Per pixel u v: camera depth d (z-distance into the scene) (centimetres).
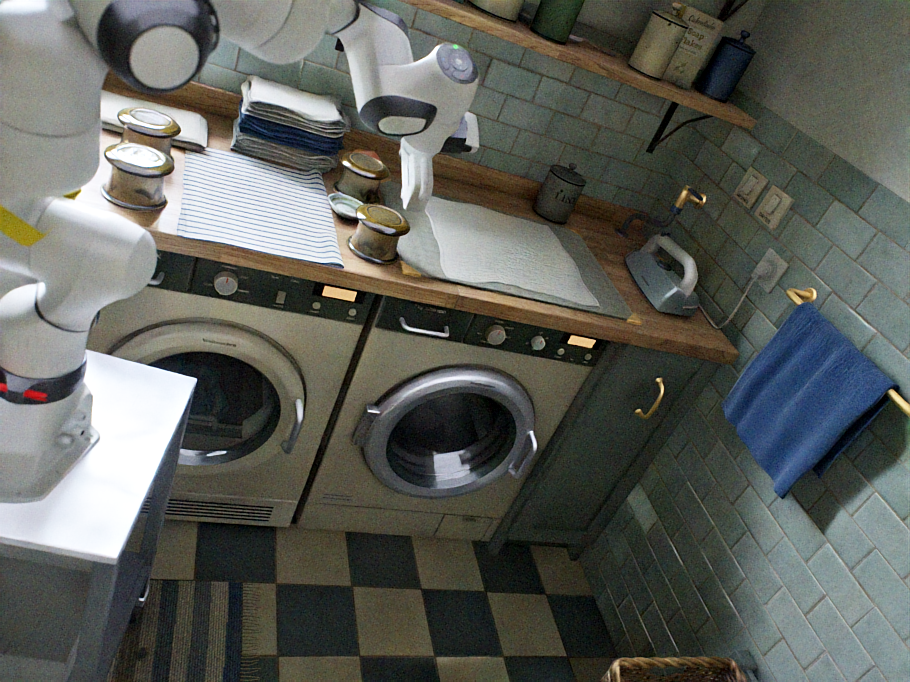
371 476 196.6
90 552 99.6
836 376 149.4
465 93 107.0
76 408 107.7
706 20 183.1
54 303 94.6
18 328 96.6
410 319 166.7
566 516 218.0
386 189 184.0
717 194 204.2
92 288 93.7
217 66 179.9
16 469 100.8
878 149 160.0
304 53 90.2
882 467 146.6
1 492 100.9
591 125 210.3
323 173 179.4
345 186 171.7
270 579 189.8
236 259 139.6
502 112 202.1
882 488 145.9
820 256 168.8
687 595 189.6
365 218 148.8
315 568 197.4
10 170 82.2
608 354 183.8
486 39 189.3
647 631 201.3
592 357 186.1
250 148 171.0
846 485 153.1
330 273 145.8
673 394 195.0
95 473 109.7
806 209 174.7
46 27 73.9
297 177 171.5
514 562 225.6
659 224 213.9
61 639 127.8
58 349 100.1
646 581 204.8
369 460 186.9
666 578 198.0
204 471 176.6
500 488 211.0
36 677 126.8
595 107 207.1
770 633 164.5
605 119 210.0
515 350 179.1
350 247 153.2
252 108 165.5
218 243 137.0
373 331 167.3
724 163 203.8
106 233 92.3
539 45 167.7
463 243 175.0
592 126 210.5
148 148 138.1
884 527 144.2
